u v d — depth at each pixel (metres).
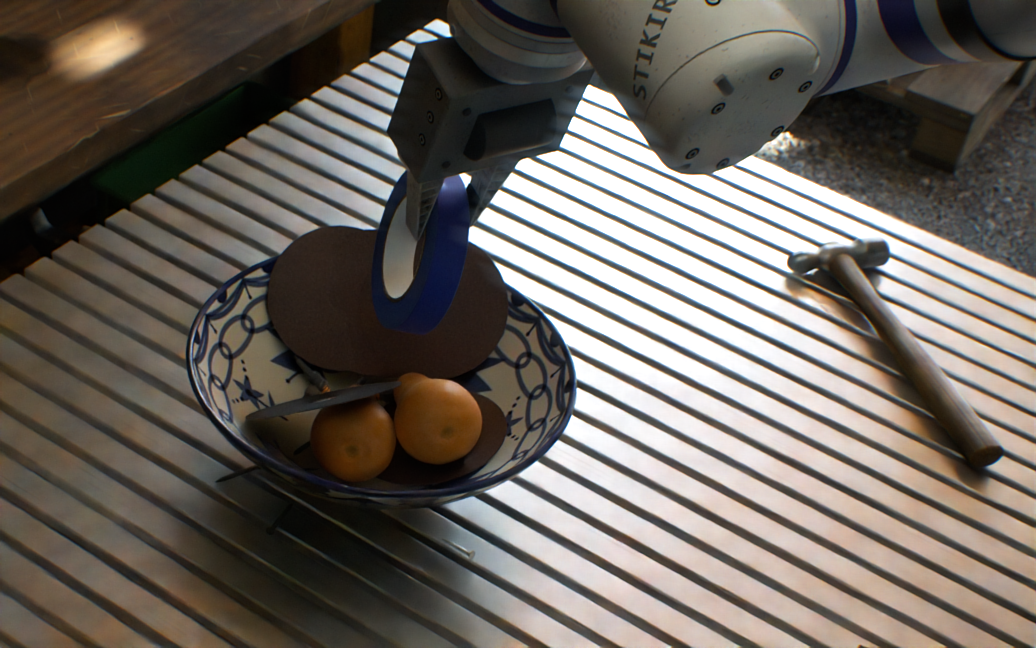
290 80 2.983
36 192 1.611
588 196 1.748
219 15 1.845
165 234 1.625
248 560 1.327
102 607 1.281
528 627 1.293
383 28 3.013
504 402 1.402
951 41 0.903
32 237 2.257
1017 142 3.627
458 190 1.217
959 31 0.887
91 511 1.338
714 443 1.476
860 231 1.750
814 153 3.519
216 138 2.762
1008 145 3.618
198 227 1.639
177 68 1.753
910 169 3.510
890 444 1.499
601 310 1.609
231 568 1.308
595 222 1.714
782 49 0.877
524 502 1.396
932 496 1.452
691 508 1.420
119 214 1.642
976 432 1.484
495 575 1.331
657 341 1.587
